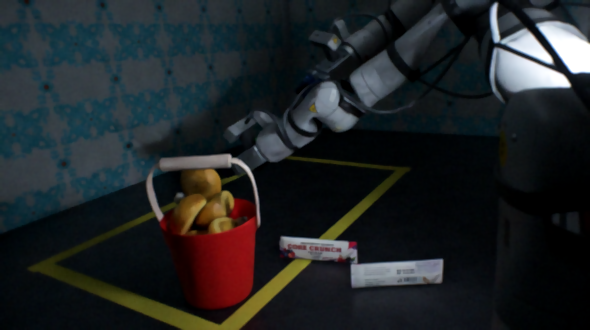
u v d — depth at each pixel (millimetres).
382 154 1495
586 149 276
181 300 707
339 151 1571
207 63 1575
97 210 1138
